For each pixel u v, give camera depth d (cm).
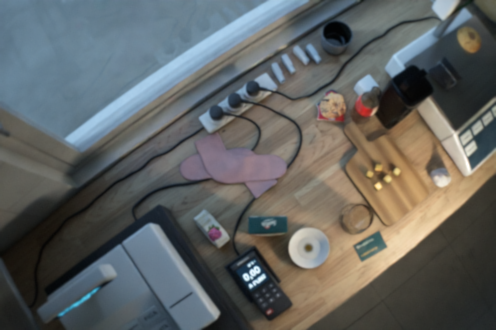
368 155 118.4
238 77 124.1
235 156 118.4
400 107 104.0
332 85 123.3
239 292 113.7
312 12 125.1
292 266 114.9
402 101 101.1
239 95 115.8
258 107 122.0
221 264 114.9
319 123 121.4
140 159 119.5
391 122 114.6
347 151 120.1
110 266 87.9
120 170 118.9
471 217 206.9
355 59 124.7
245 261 111.3
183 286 95.4
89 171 116.8
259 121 121.4
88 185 118.2
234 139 120.5
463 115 108.9
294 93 122.8
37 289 112.4
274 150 120.0
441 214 117.3
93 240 115.6
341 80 123.6
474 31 110.9
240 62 122.2
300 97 121.8
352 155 119.9
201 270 104.2
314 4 122.3
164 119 119.3
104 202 117.4
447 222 206.5
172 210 117.2
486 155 114.3
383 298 200.4
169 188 118.2
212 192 118.1
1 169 77.6
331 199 117.9
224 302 103.0
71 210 116.9
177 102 120.1
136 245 96.8
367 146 118.8
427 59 111.4
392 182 117.2
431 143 120.7
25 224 110.5
